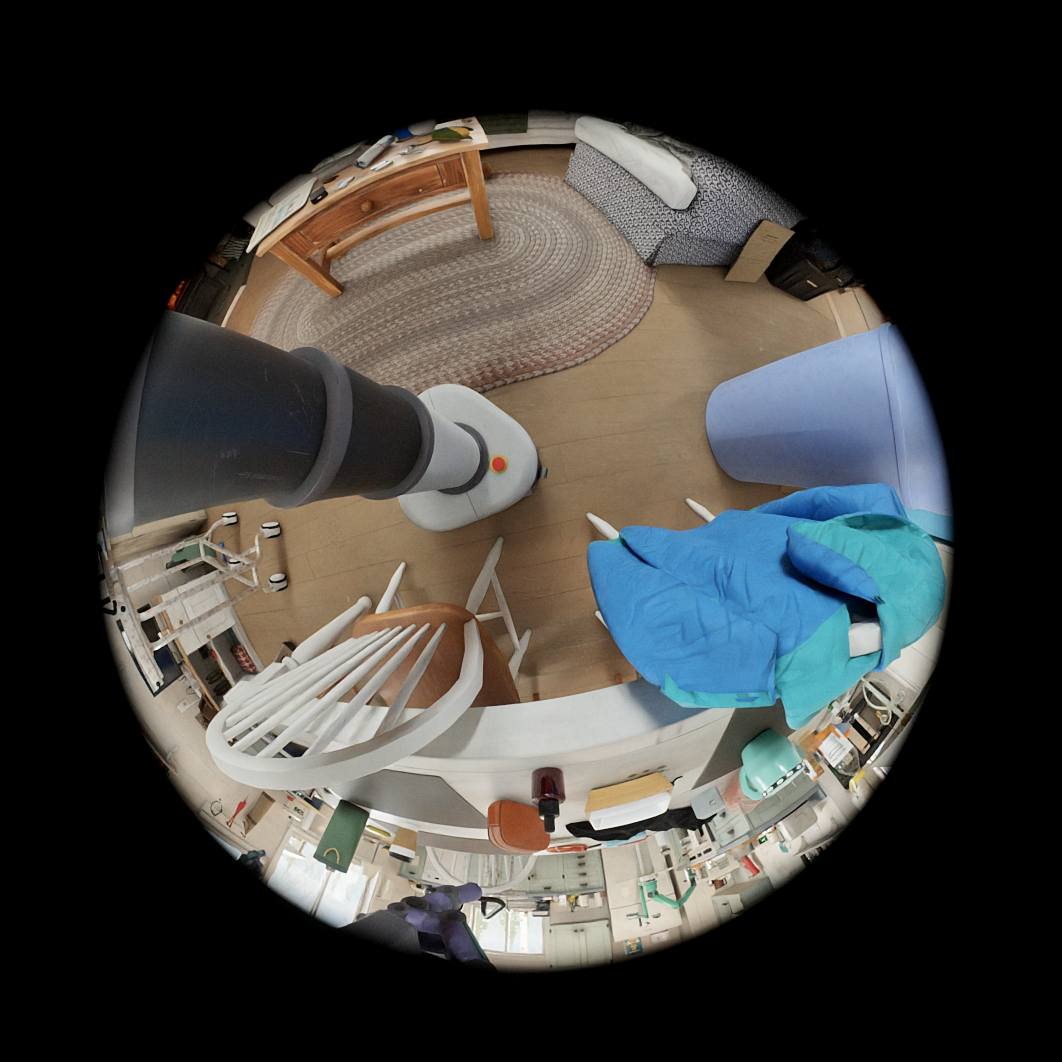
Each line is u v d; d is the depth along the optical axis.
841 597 0.114
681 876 0.839
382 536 0.932
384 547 0.944
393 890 0.922
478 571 0.961
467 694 0.261
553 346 0.740
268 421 0.082
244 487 0.087
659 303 0.668
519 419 0.820
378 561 0.960
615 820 0.218
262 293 0.538
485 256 0.622
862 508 0.192
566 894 1.045
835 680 0.079
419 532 0.926
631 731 0.215
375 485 0.234
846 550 0.140
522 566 0.954
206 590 0.861
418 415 0.265
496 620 1.015
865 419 0.176
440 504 0.637
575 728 0.241
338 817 0.282
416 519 0.650
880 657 0.059
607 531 0.742
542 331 0.725
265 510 0.906
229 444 0.063
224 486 0.072
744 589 0.208
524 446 0.600
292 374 0.091
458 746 0.239
